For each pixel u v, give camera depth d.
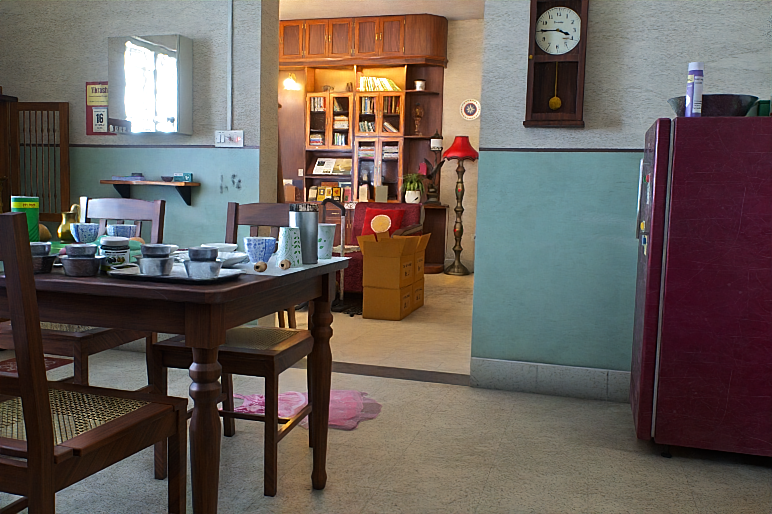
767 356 2.483
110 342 2.502
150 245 1.692
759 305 2.477
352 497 2.217
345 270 5.900
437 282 7.703
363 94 8.718
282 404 3.081
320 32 8.694
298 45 8.789
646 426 2.618
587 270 3.337
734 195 2.471
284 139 9.340
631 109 3.224
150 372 2.770
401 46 8.412
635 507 2.201
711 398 2.546
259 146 3.766
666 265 2.554
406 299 5.482
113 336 2.517
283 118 9.320
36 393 1.256
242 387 3.414
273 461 2.193
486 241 3.462
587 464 2.547
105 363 3.801
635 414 2.750
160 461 2.303
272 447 2.189
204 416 1.534
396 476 2.391
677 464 2.571
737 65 3.087
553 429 2.921
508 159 3.399
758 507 2.226
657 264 2.561
